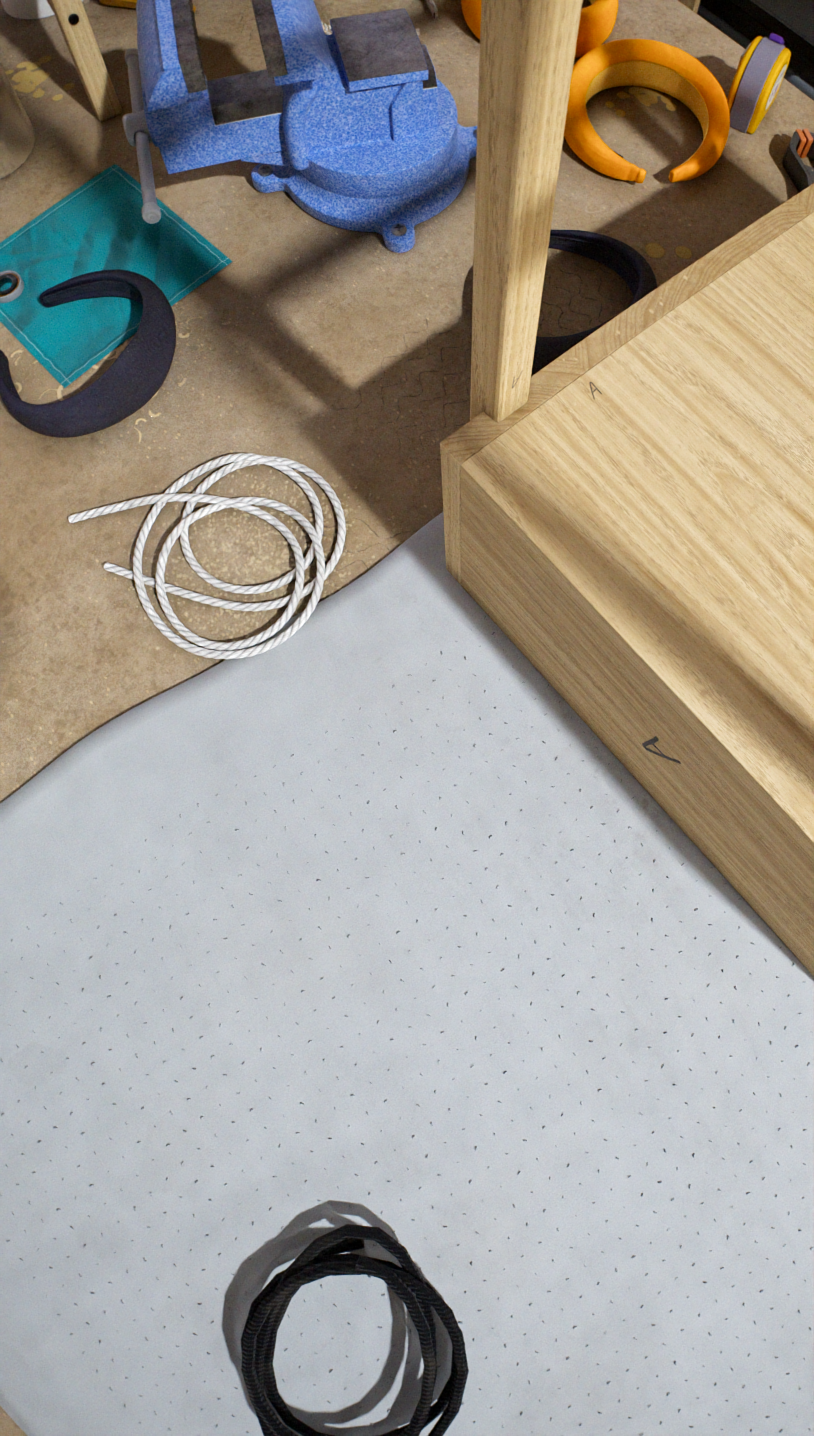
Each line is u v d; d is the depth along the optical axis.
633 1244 0.487
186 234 0.687
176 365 0.649
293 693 0.573
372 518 0.622
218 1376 0.444
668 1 0.835
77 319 0.654
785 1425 0.457
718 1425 0.455
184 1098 0.493
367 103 0.628
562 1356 0.464
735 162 0.763
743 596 0.430
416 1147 0.496
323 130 0.640
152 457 0.623
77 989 0.506
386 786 0.560
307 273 0.685
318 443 0.637
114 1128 0.483
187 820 0.543
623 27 0.814
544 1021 0.524
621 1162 0.502
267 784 0.554
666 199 0.740
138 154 0.604
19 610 0.579
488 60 0.258
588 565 0.428
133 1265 0.460
